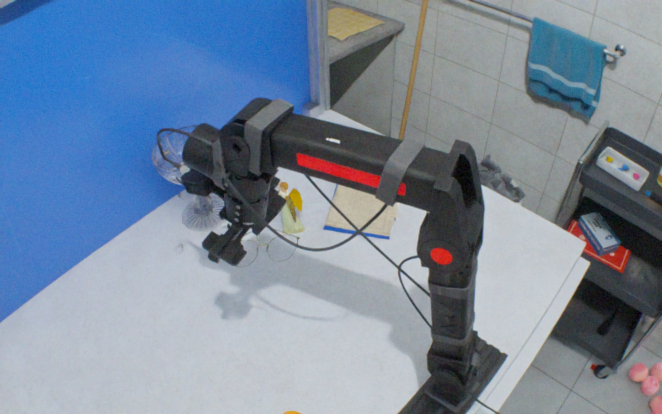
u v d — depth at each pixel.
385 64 2.082
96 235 1.026
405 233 1.072
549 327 0.891
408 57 1.998
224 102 1.146
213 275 0.996
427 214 0.504
